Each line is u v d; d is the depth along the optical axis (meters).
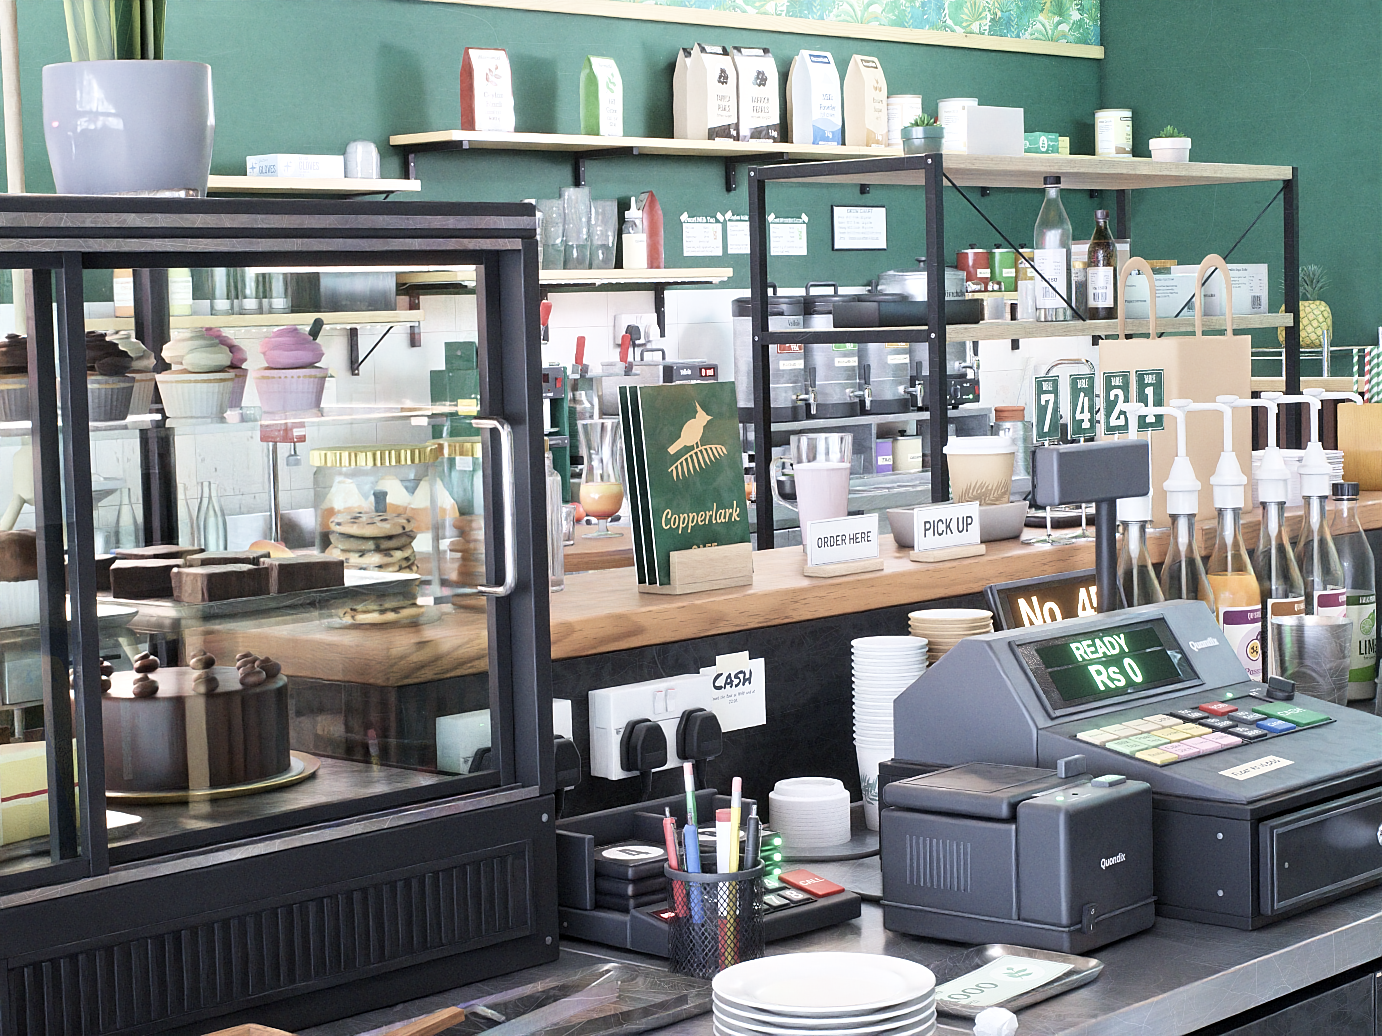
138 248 1.931
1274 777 2.381
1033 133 9.036
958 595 3.069
